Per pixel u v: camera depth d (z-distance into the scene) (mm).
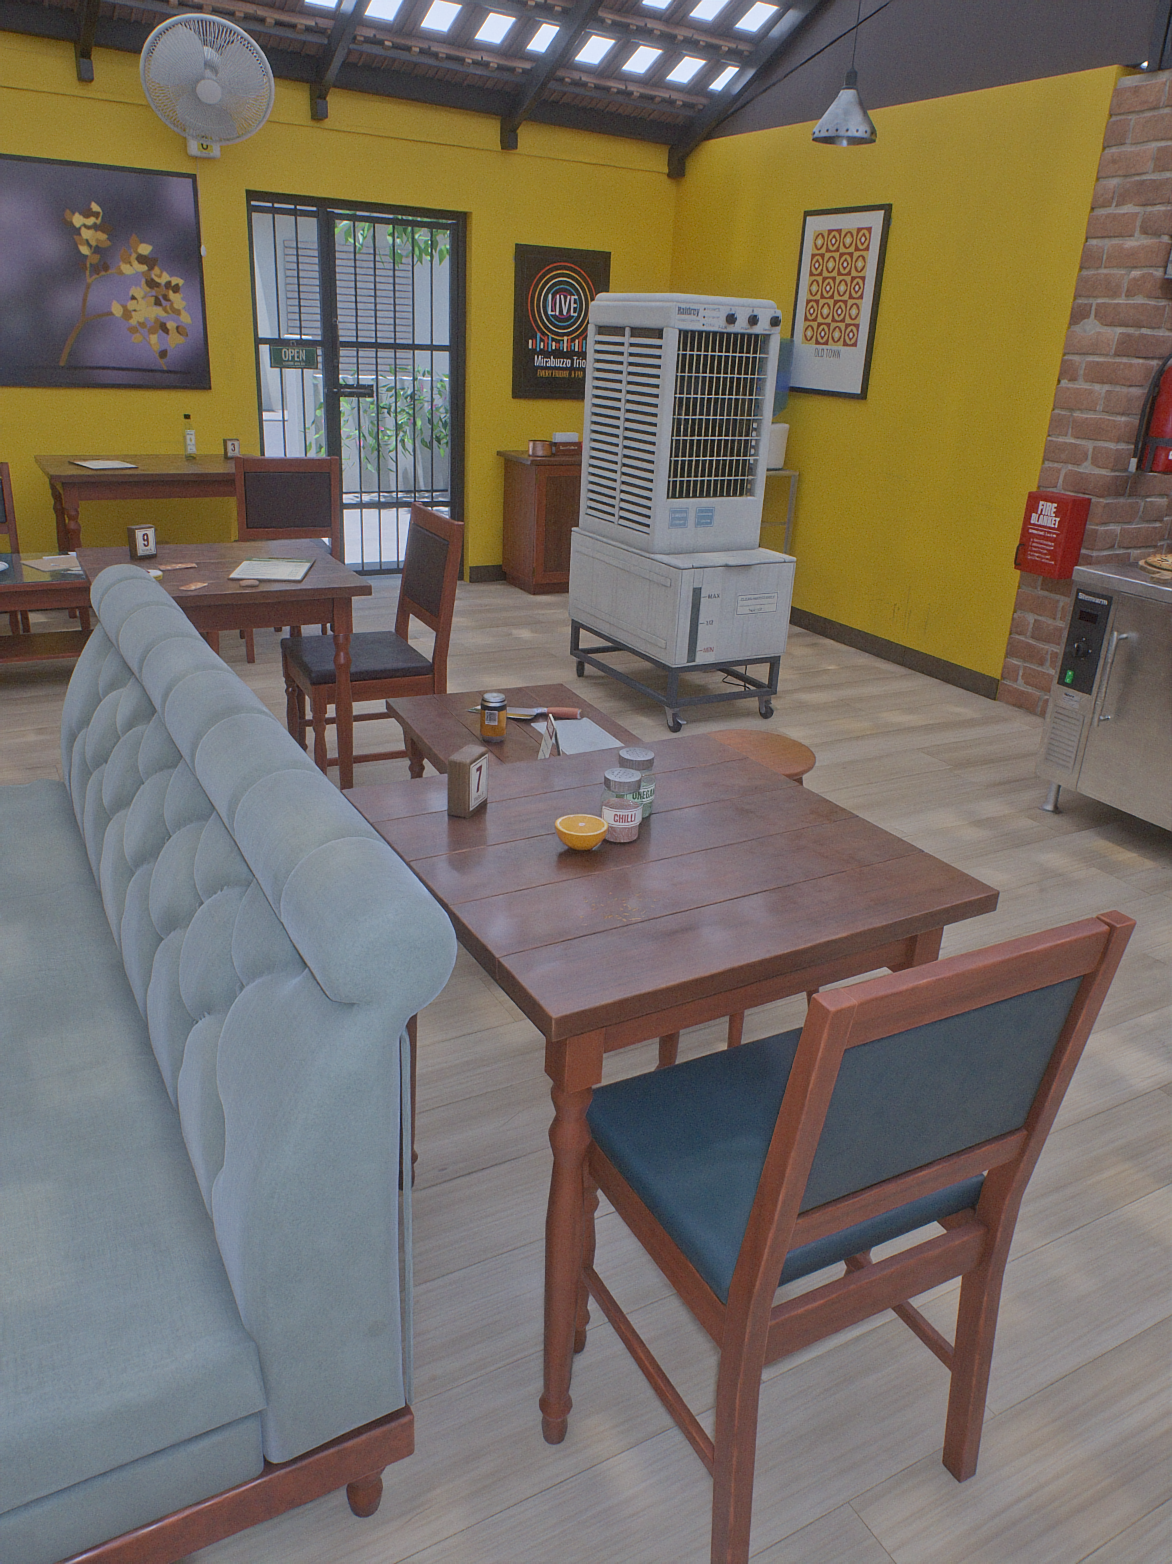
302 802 1345
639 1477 1533
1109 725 3522
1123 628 3432
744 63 5751
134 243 5243
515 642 5501
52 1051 1665
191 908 1613
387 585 6525
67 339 5246
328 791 1395
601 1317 1777
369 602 6117
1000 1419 1643
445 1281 1828
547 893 1482
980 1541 1474
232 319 5576
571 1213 1412
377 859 1216
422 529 3607
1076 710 3624
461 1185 2033
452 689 4753
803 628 6032
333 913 1142
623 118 6088
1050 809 3816
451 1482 1513
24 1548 1177
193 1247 1331
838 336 5477
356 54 5310
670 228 6535
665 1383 1468
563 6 5207
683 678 5072
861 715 4699
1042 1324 1807
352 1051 1150
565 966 1316
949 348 4929
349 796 1748
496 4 5101
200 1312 1241
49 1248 1302
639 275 6542
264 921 1354
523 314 6265
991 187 4626
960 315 4853
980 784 4028
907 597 5354
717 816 1746
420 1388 1643
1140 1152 2209
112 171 5105
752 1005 1461
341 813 1324
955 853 3467
